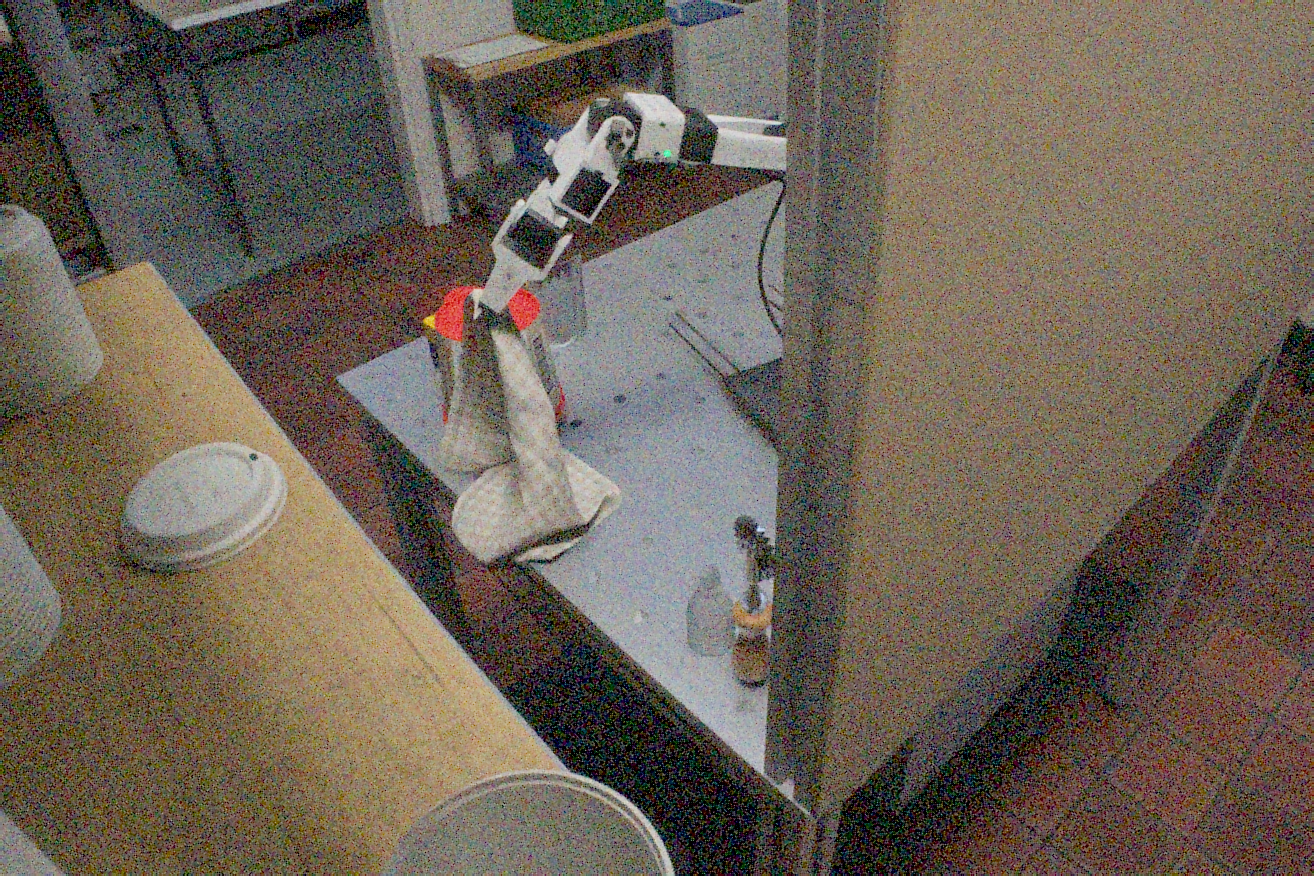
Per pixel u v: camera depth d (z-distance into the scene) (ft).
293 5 8.805
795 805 1.766
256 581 1.476
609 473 2.599
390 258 9.448
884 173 0.947
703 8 10.290
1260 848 3.987
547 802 0.856
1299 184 2.226
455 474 2.639
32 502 1.675
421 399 2.947
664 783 3.739
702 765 3.794
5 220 1.865
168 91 15.759
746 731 1.908
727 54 10.370
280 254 9.758
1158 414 2.160
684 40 9.945
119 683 1.318
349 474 6.688
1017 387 1.434
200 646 1.370
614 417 2.803
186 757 1.210
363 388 3.020
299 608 1.424
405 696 1.280
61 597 1.468
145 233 10.594
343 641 1.366
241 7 8.486
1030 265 1.273
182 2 8.892
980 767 3.672
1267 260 2.319
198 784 1.176
